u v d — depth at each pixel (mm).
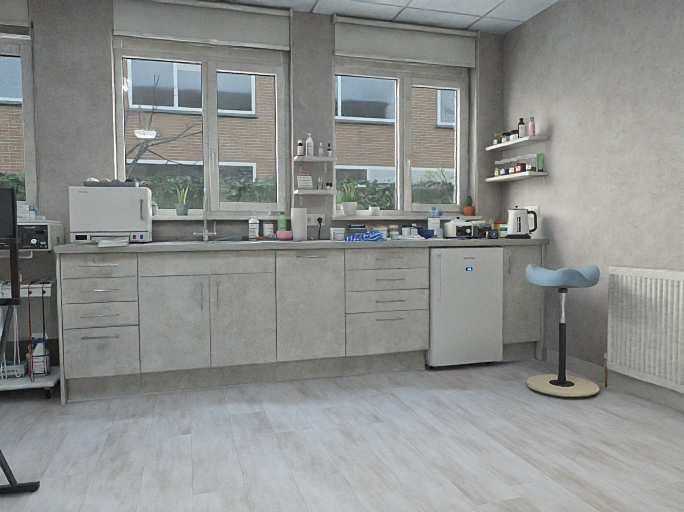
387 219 4013
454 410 2842
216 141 3758
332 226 3950
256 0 3613
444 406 2907
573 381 3224
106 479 2083
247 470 2152
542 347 3877
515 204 4184
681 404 2796
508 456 2266
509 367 3708
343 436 2497
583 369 3486
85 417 2778
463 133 4320
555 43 3694
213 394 3150
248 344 3251
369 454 2296
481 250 3646
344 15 3879
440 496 1932
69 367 2966
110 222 3153
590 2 3370
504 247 3744
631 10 3065
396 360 3614
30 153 3425
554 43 3704
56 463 2230
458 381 3379
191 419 2737
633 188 3079
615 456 2258
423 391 3177
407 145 4183
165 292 3095
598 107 3325
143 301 3063
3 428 2631
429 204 4262
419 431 2552
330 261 3377
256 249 3198
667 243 2870
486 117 4281
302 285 3332
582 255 3488
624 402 2951
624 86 3125
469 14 3900
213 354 3192
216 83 3740
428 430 2564
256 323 3259
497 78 4294
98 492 1980
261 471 2142
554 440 2432
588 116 3409
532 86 3948
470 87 4320
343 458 2258
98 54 3438
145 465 2205
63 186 3415
